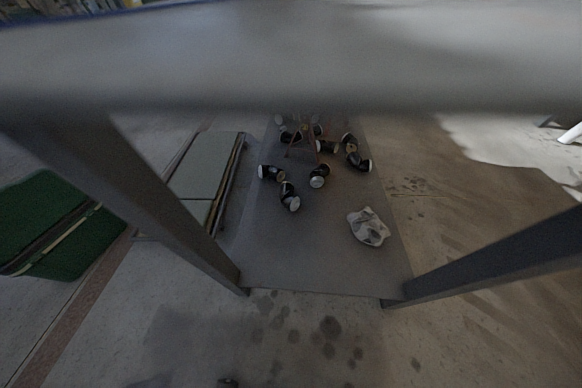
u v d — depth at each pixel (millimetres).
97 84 67
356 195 798
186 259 373
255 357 620
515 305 695
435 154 1276
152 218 234
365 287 563
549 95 54
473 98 56
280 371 596
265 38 110
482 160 1223
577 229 218
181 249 324
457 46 87
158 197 241
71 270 770
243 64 78
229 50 94
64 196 699
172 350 638
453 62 72
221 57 86
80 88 65
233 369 602
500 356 605
